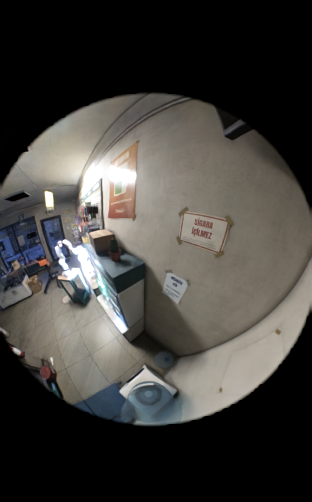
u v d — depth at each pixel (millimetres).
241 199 185
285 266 116
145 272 711
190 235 375
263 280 195
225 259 301
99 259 646
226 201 226
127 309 717
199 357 506
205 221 310
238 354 190
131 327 942
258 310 214
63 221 2789
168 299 632
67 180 1081
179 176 296
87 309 1651
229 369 156
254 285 227
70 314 1411
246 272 247
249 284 243
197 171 240
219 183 212
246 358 129
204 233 330
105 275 601
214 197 249
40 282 1737
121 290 572
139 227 584
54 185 1025
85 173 1020
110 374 661
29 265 1844
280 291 134
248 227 203
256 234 188
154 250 563
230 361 196
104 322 1485
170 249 479
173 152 248
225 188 207
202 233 336
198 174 244
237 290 287
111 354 970
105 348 1039
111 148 457
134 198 518
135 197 512
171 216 406
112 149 456
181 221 381
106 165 593
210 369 264
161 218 448
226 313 344
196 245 373
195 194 292
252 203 162
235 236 248
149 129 218
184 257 437
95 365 725
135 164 401
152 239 543
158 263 578
